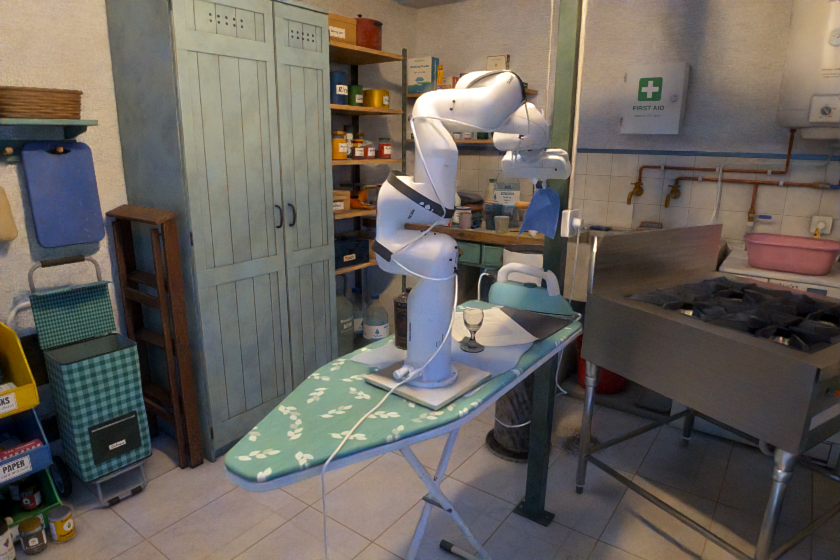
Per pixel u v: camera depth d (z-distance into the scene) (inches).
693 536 76.28
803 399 53.61
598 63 122.21
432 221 41.31
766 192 107.36
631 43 117.13
